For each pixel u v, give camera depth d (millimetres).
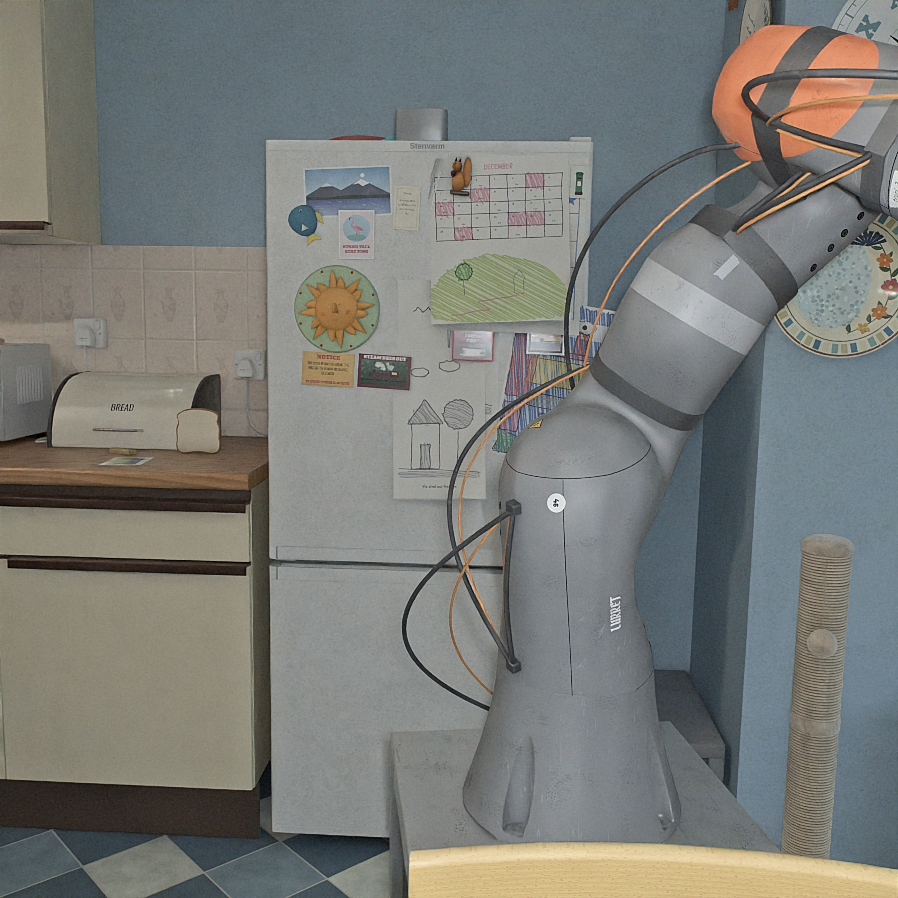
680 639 2707
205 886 2057
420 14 2519
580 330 2000
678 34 2487
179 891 2038
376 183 1984
